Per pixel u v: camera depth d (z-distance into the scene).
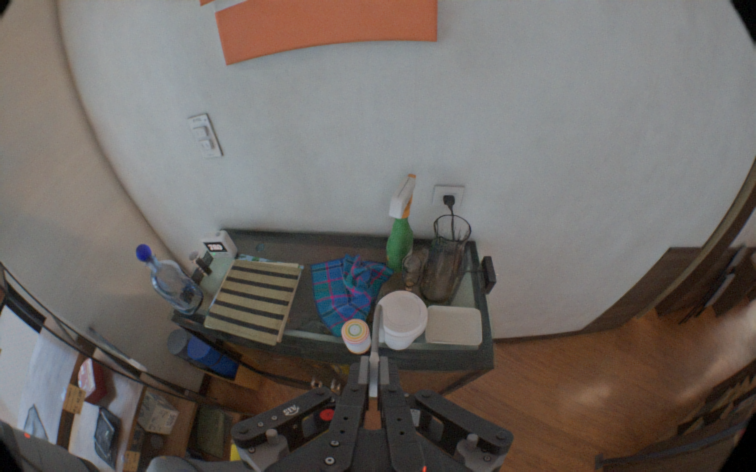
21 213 0.218
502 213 0.584
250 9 0.281
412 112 0.436
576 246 0.632
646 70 0.231
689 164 0.312
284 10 0.288
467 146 0.471
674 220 0.462
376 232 0.688
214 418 0.756
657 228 0.508
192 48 0.345
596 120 0.358
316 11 0.291
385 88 0.408
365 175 0.556
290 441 0.088
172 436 0.472
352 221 0.668
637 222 0.514
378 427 0.995
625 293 0.819
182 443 0.464
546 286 0.806
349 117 0.458
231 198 0.654
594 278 0.746
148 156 0.557
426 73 0.378
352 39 0.324
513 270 0.750
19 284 0.178
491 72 0.354
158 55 0.342
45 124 0.262
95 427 0.249
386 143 0.492
